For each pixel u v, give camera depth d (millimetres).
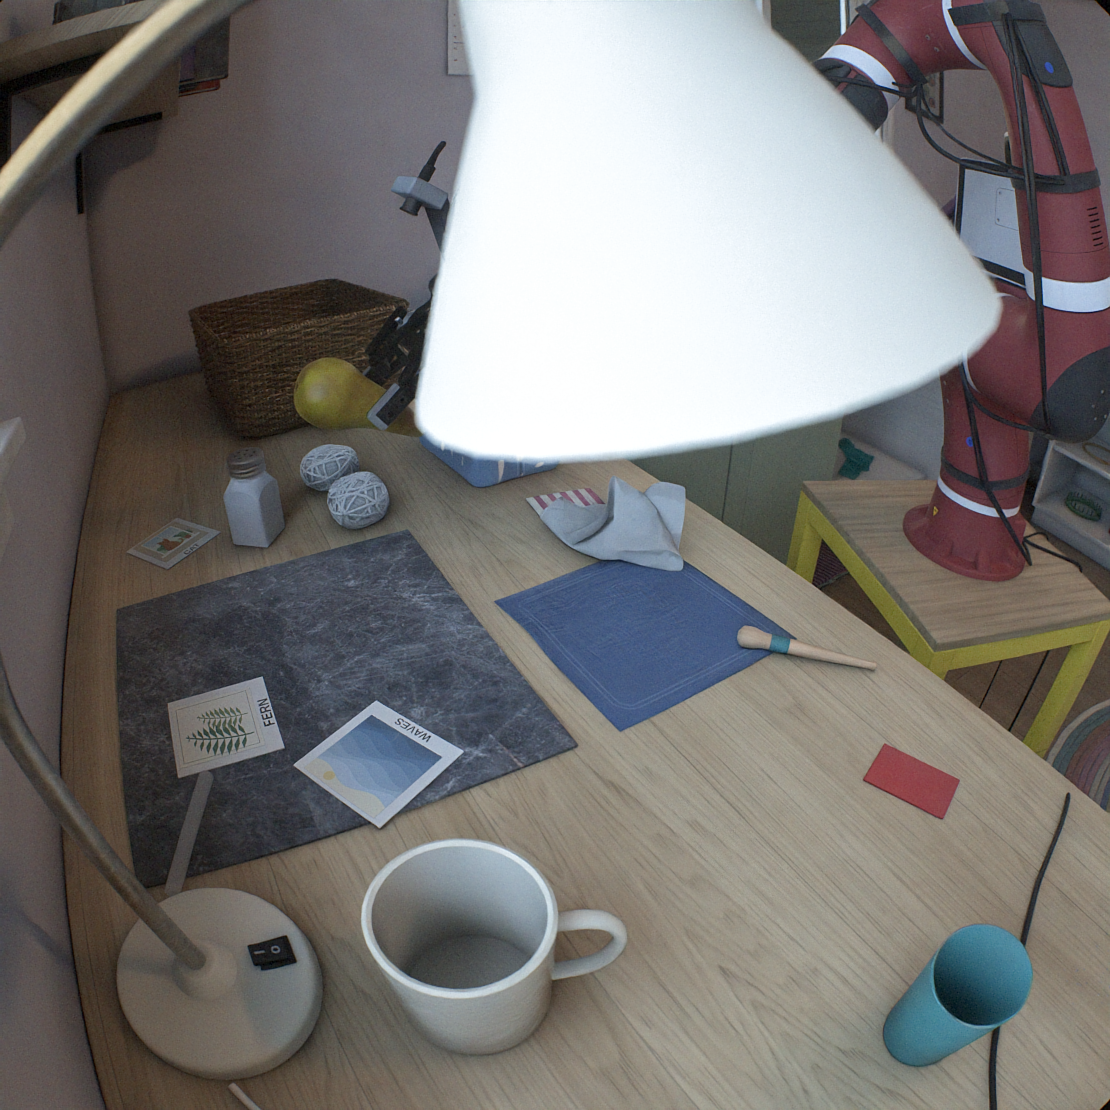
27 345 567
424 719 495
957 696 508
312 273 1320
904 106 1830
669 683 534
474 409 97
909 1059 252
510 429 92
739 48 75
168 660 536
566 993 320
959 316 79
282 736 473
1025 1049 241
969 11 370
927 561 875
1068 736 1387
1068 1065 219
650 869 391
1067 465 2357
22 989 212
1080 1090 200
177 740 458
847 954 327
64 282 789
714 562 683
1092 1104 187
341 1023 295
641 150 77
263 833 398
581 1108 259
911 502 1025
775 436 1382
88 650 543
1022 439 774
